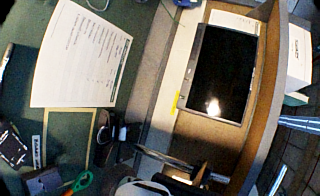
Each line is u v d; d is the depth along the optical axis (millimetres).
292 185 2442
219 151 685
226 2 692
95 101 402
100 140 425
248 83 474
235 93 488
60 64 272
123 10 387
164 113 745
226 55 502
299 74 365
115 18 373
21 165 191
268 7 485
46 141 276
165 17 617
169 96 741
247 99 473
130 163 693
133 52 497
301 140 3205
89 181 425
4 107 169
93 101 395
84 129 387
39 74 231
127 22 421
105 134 438
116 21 381
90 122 404
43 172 253
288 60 348
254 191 461
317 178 1781
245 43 479
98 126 437
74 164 370
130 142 593
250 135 566
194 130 731
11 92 180
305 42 355
